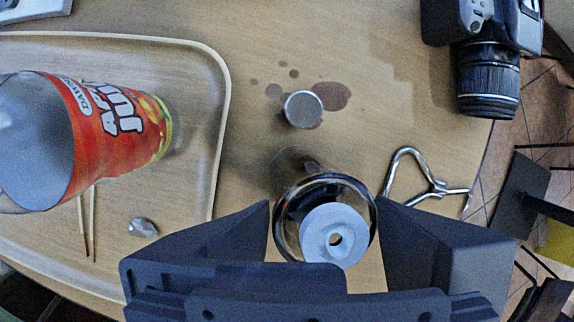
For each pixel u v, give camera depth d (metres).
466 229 0.062
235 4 0.220
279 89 0.236
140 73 0.222
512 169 1.034
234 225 0.091
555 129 1.045
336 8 0.226
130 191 0.241
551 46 0.903
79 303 0.267
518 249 1.164
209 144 0.235
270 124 0.242
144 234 0.232
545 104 1.013
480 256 0.050
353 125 0.247
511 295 1.239
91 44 0.208
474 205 1.076
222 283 0.050
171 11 0.217
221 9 0.220
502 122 1.012
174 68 0.223
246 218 0.103
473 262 0.050
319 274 0.053
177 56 0.219
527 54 0.161
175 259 0.059
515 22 0.149
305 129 0.244
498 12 0.160
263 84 0.235
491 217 1.088
